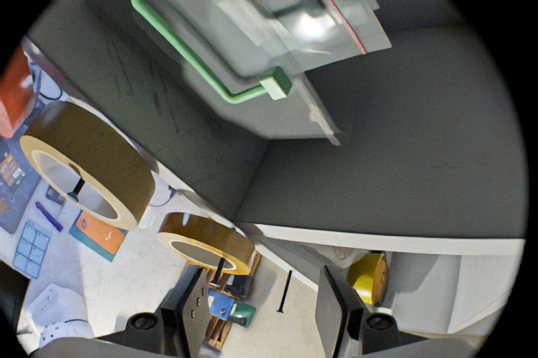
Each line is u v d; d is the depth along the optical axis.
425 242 0.091
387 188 0.115
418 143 0.116
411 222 0.097
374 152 0.133
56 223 0.512
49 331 0.246
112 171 0.105
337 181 0.138
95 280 0.601
